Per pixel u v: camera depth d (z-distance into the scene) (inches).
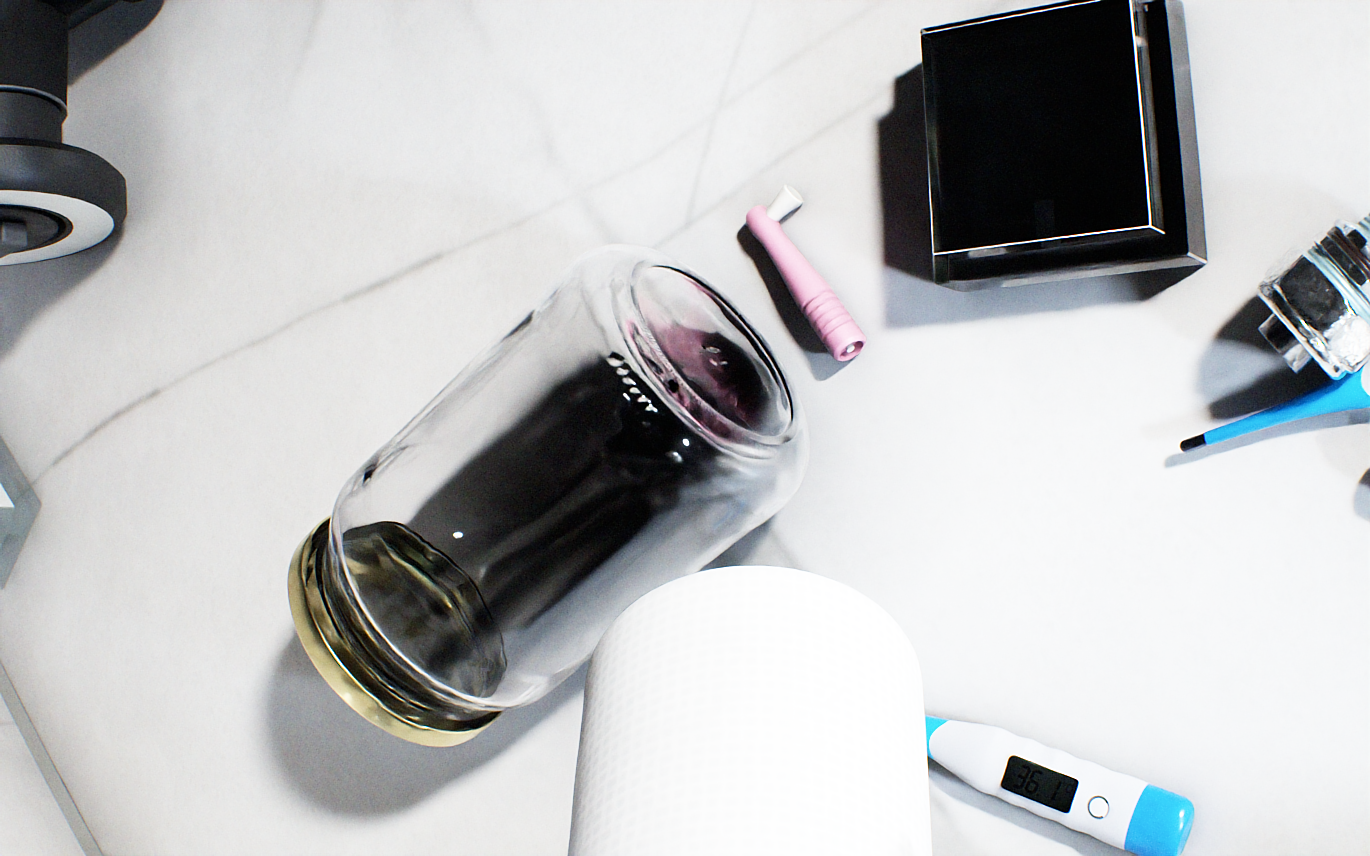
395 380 24.51
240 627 26.20
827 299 20.09
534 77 23.35
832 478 20.35
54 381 29.55
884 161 20.17
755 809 7.19
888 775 7.65
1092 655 18.35
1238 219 17.64
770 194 21.06
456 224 24.01
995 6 19.41
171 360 27.55
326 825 24.92
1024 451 18.96
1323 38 17.13
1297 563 17.08
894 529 19.84
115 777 27.99
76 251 28.89
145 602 27.65
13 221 26.42
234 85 27.08
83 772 28.55
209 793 26.51
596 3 22.80
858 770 7.53
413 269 24.44
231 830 26.17
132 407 28.11
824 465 20.42
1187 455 17.86
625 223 22.30
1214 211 17.80
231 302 26.73
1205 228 17.85
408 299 24.46
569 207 22.85
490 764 23.13
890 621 8.54
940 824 19.27
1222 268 17.73
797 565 20.56
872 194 20.24
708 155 21.62
